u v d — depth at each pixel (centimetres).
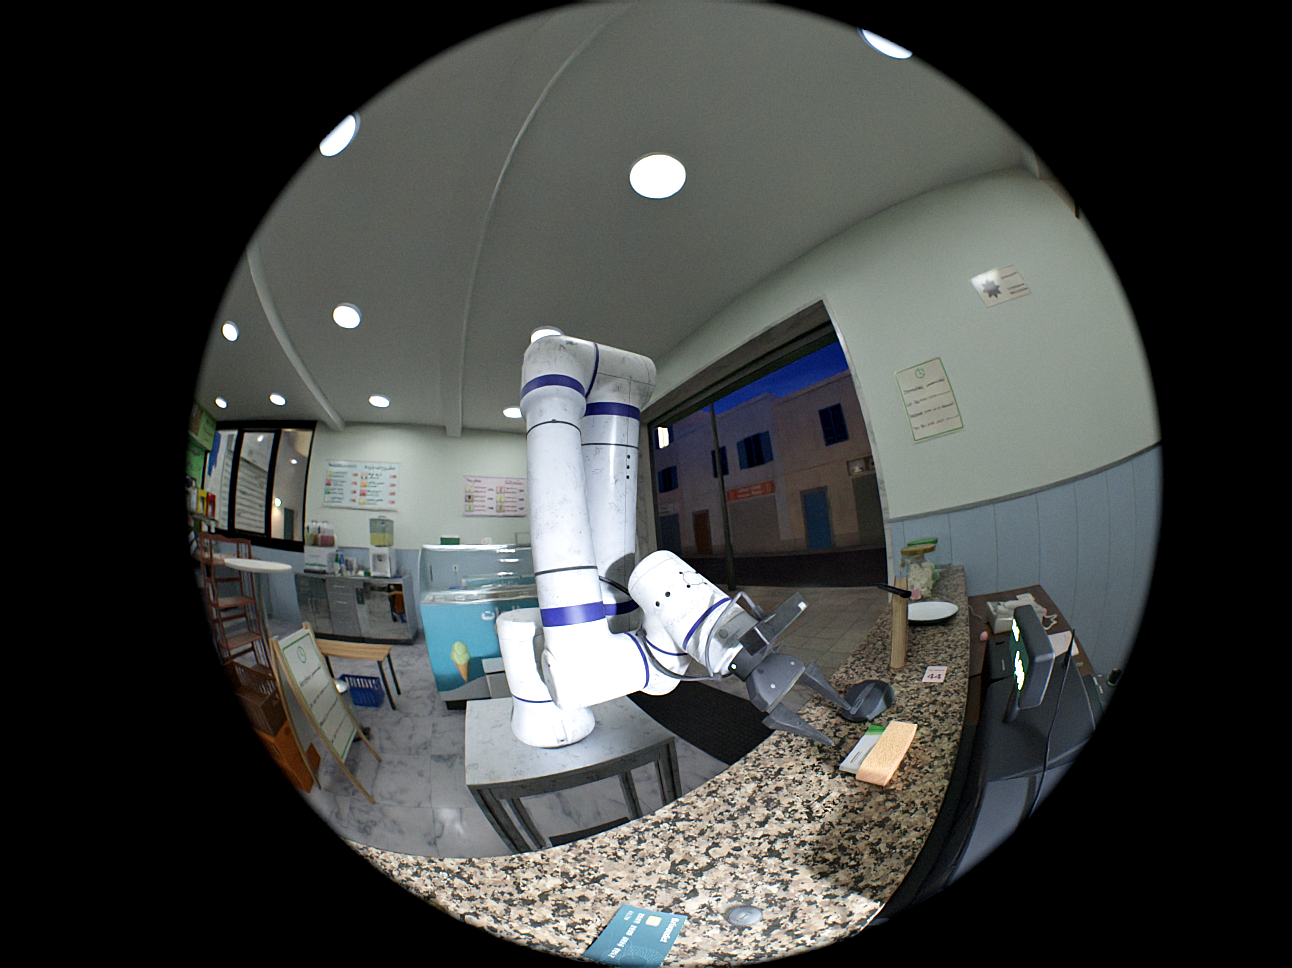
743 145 81.4
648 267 173.3
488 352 232.8
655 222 135.5
